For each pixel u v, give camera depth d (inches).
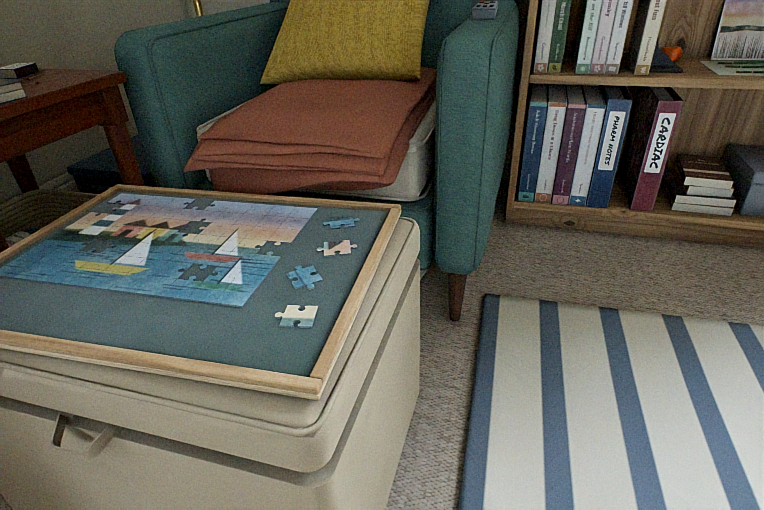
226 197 27.98
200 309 19.24
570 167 50.88
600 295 44.96
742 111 53.36
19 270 22.01
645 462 30.07
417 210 35.81
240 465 16.77
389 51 42.66
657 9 42.65
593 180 50.97
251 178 33.45
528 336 40.01
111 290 20.50
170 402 15.98
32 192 40.53
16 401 19.59
